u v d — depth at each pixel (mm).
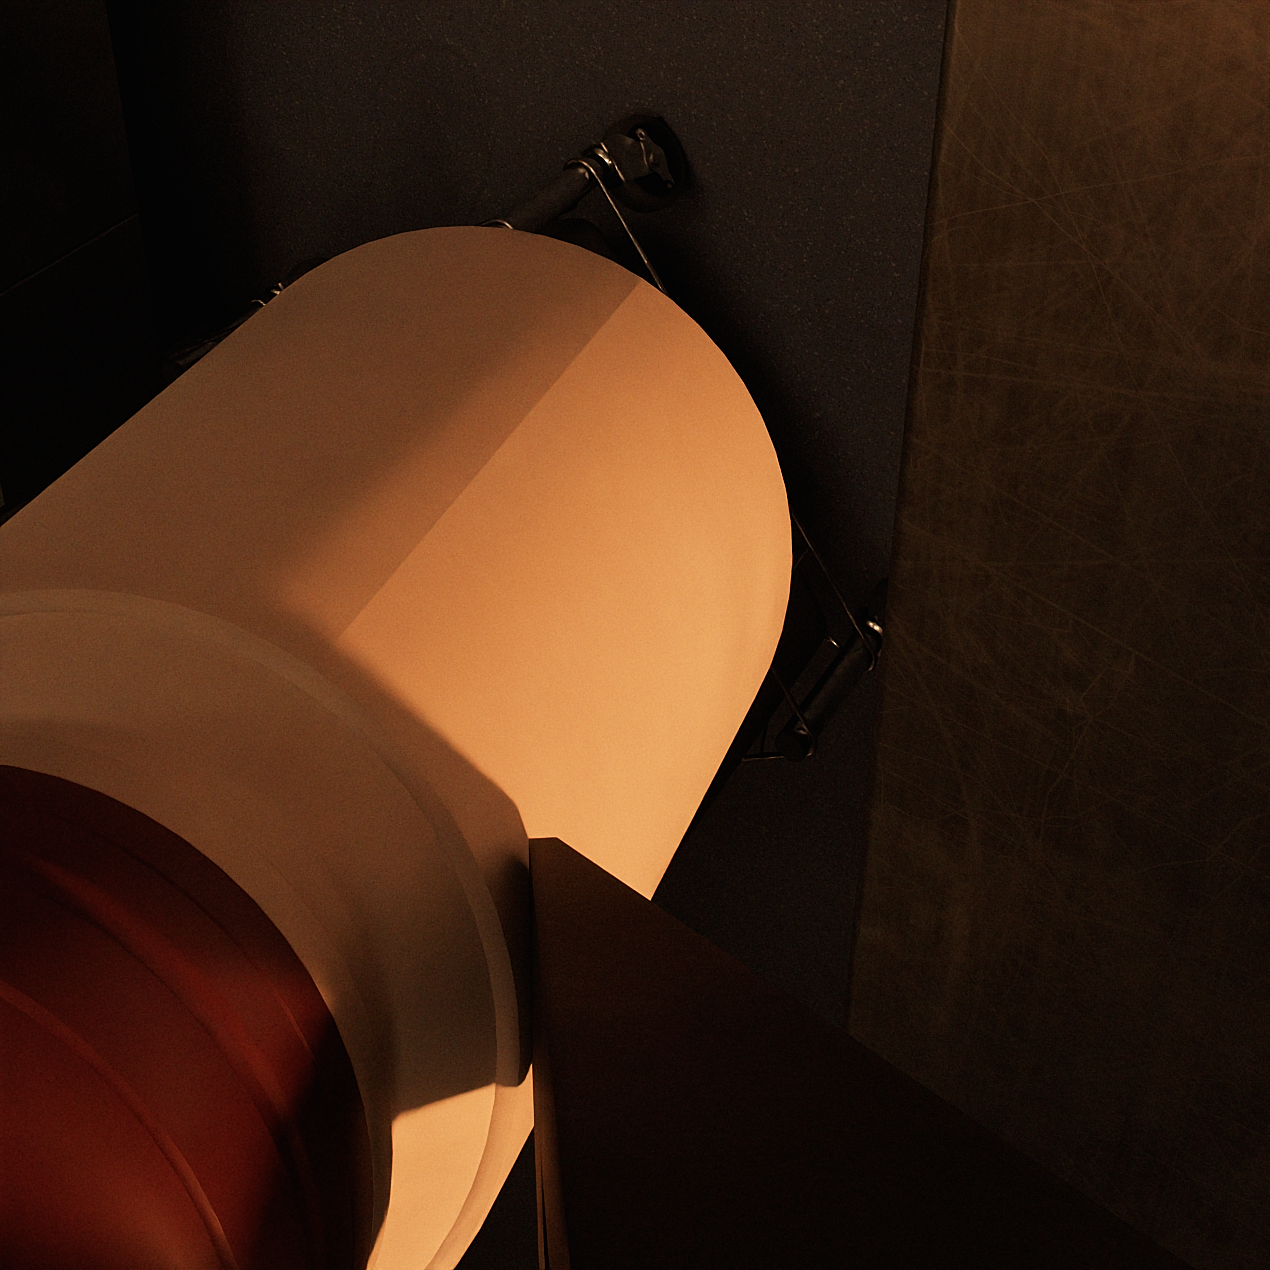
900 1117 59
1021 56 235
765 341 1539
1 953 70
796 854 1816
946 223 253
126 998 71
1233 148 224
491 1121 93
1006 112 240
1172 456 249
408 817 91
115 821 80
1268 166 222
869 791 315
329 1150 77
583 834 104
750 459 160
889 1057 344
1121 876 289
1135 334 244
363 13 1644
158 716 90
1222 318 235
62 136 1594
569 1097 61
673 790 124
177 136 1881
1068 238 243
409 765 92
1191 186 229
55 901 74
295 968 80
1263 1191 302
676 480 141
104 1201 66
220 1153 70
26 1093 67
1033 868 299
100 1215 66
